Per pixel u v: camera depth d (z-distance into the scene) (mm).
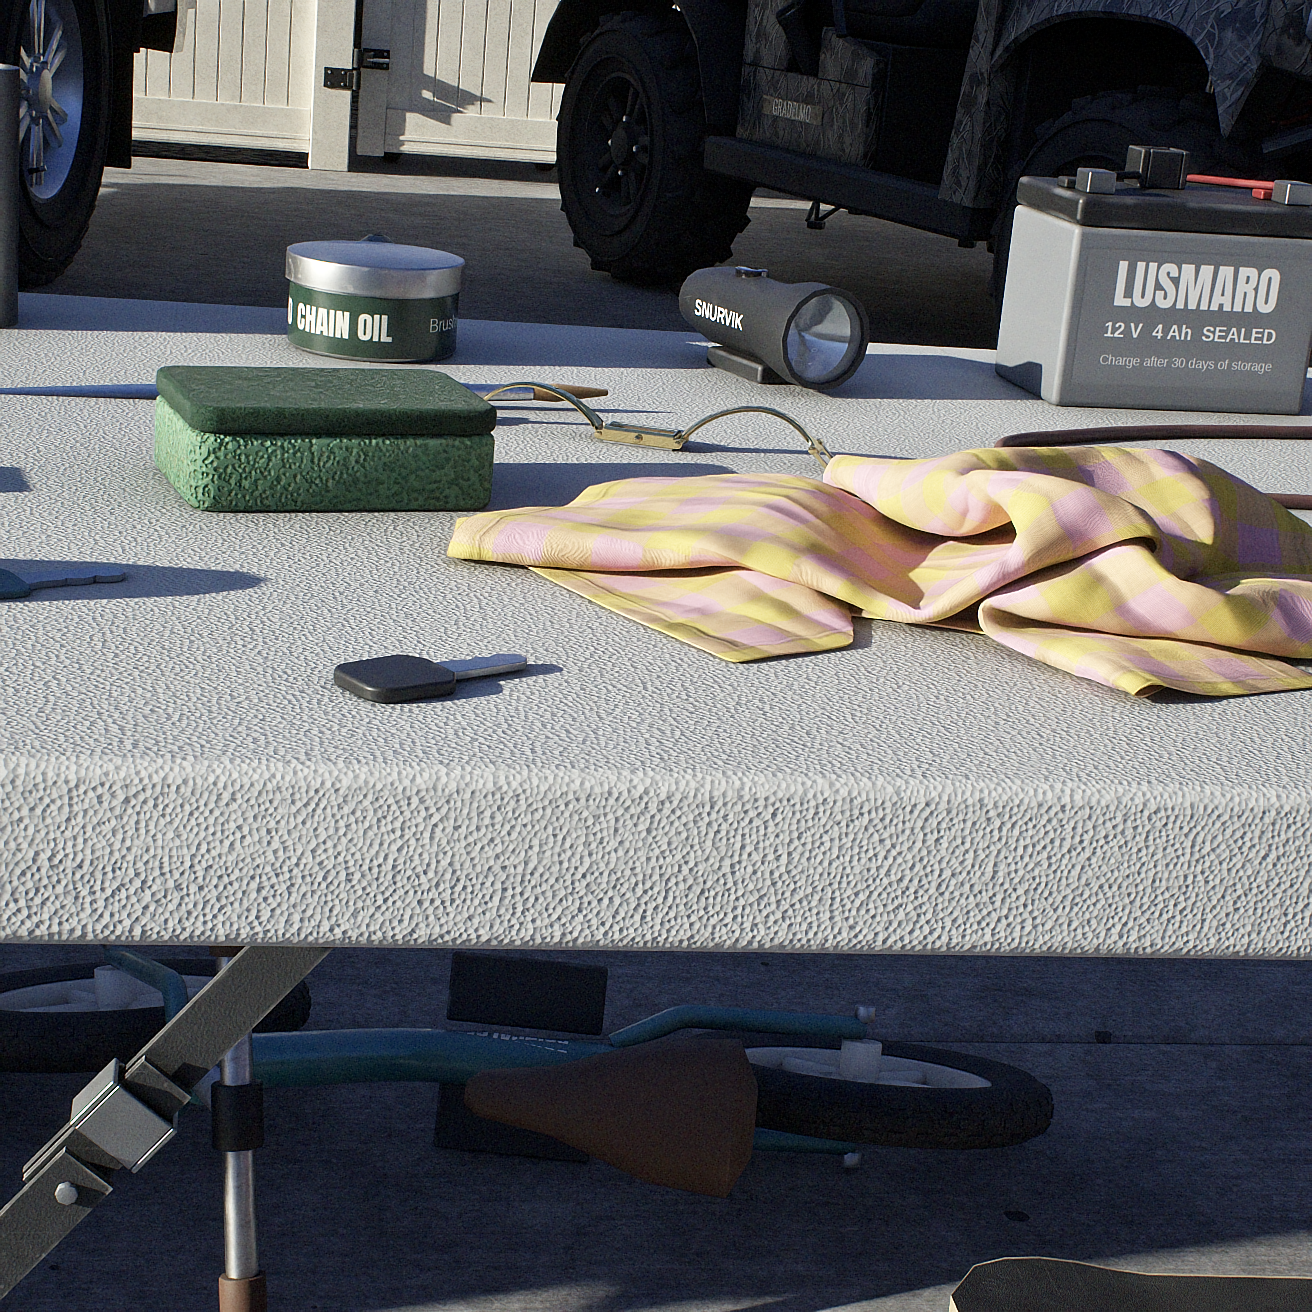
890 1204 1896
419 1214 1822
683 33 6070
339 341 992
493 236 6982
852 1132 1793
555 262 6596
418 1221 1813
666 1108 1697
